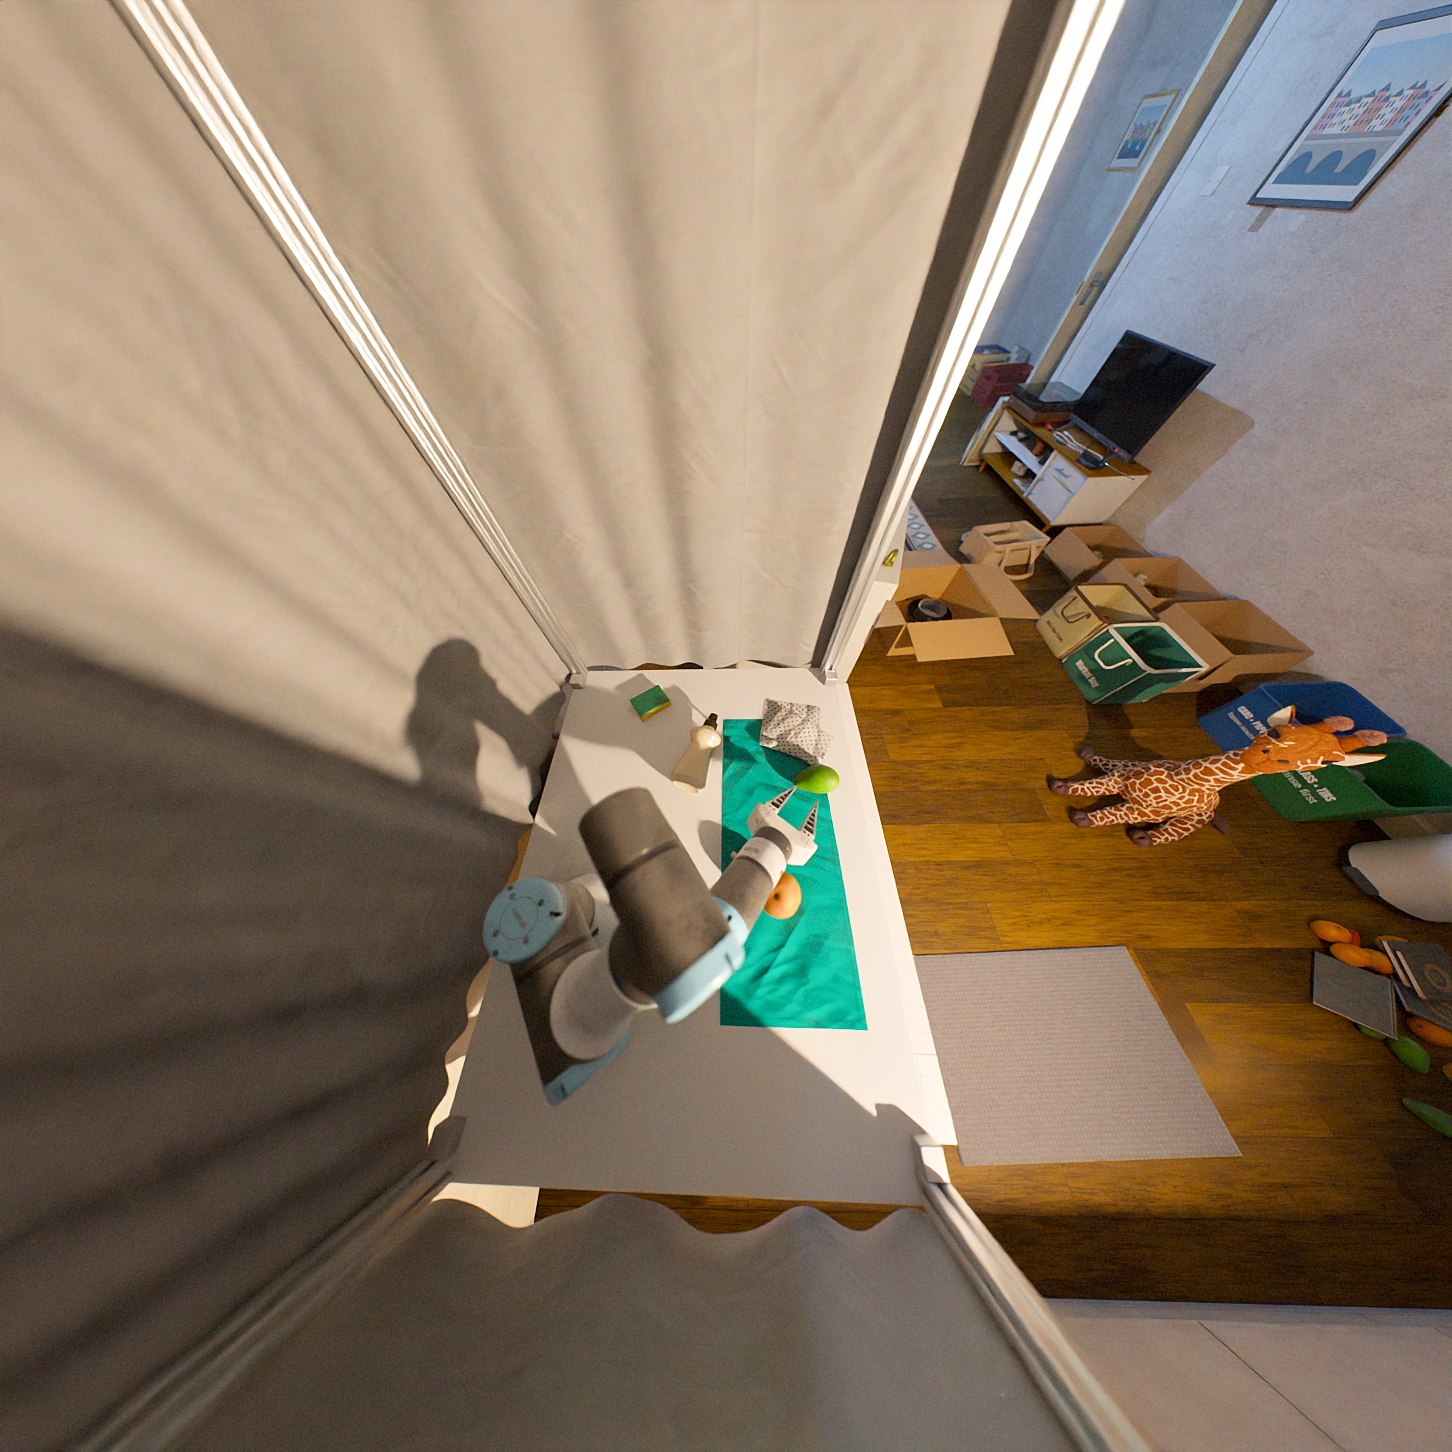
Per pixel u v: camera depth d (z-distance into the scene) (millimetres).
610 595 675
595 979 298
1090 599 1897
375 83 255
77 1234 213
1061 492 2321
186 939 250
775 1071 470
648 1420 243
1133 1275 863
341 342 354
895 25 240
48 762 199
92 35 220
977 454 3096
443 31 243
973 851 1403
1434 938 1195
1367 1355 685
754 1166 426
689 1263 361
